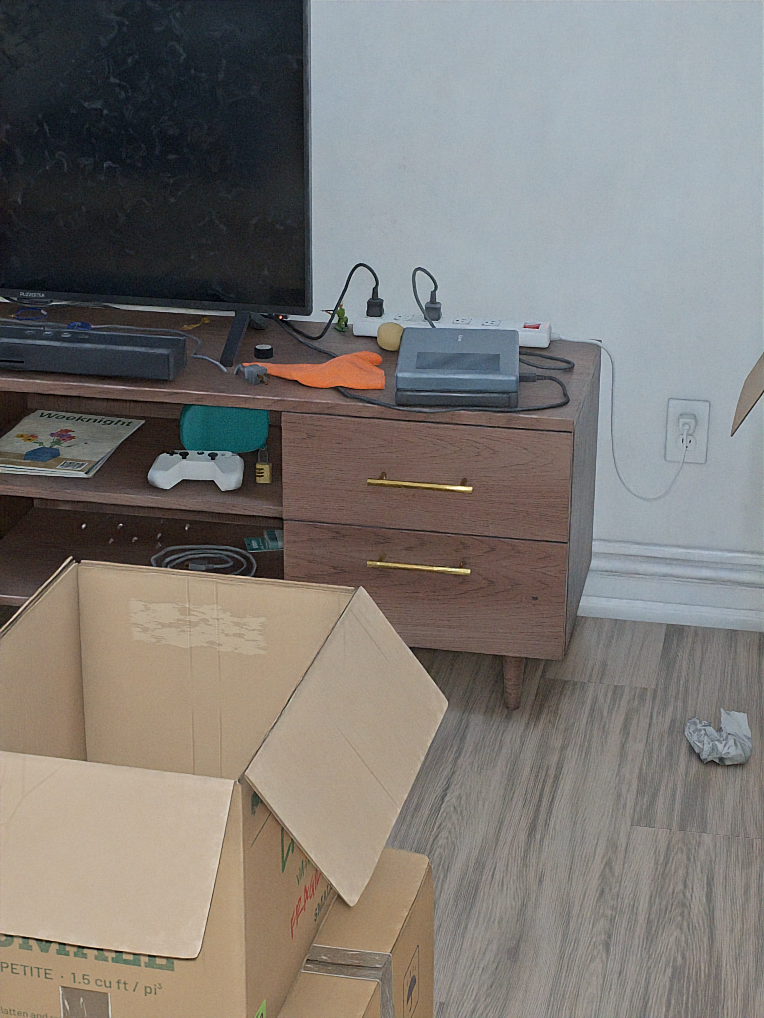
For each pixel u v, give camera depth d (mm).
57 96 3384
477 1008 2663
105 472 3485
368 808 1889
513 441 3190
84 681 2234
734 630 3731
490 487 3225
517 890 2924
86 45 3343
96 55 3345
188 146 3370
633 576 3754
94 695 2237
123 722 2242
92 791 1767
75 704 2220
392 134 3559
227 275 3438
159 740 2240
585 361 3424
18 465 3475
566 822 3099
